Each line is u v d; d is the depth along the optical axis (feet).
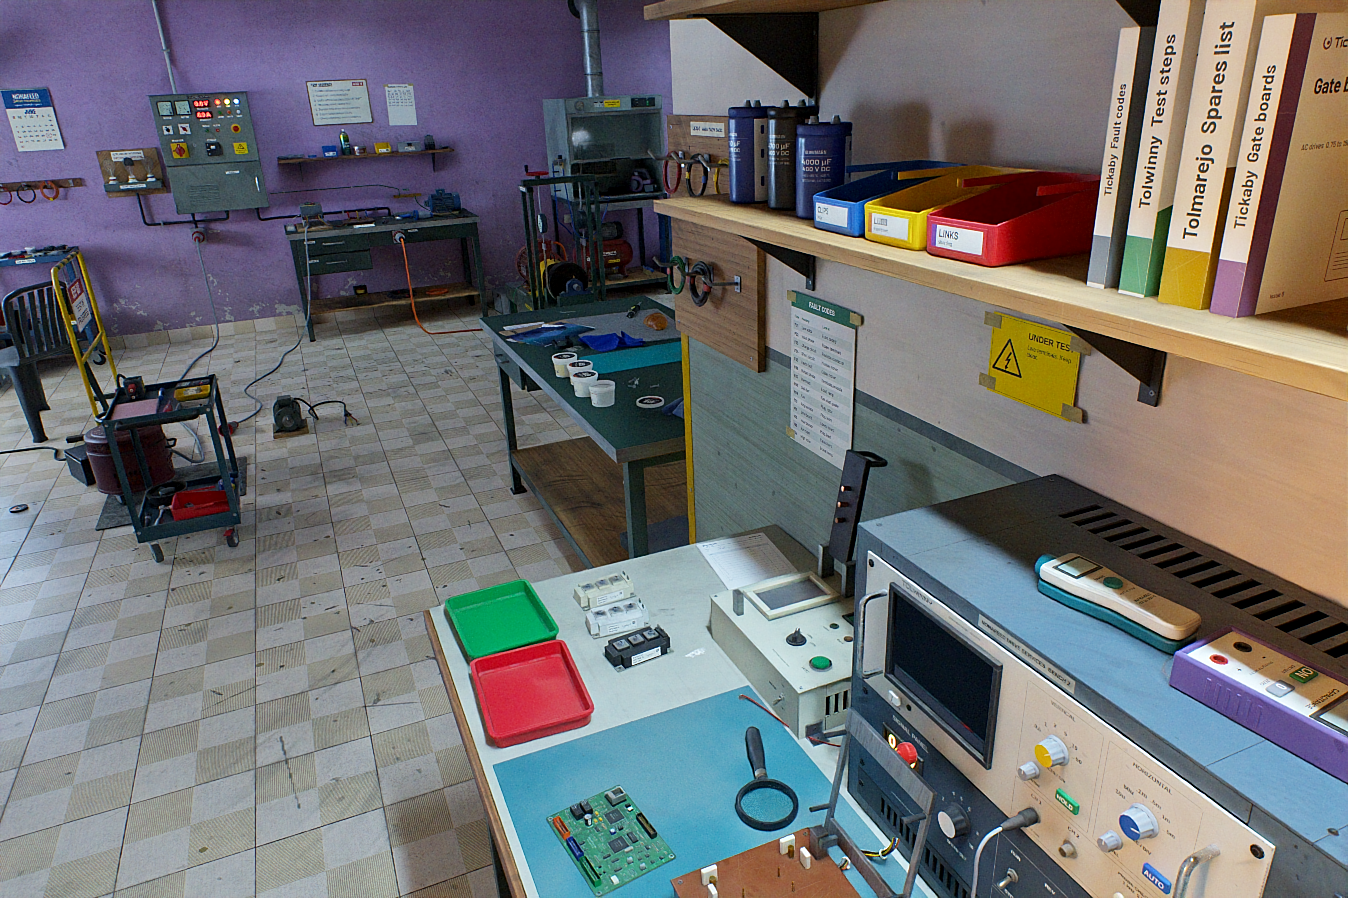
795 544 6.053
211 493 12.381
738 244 5.929
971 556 3.179
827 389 5.347
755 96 5.505
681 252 6.810
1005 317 3.886
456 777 7.870
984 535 3.318
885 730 3.518
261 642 9.971
